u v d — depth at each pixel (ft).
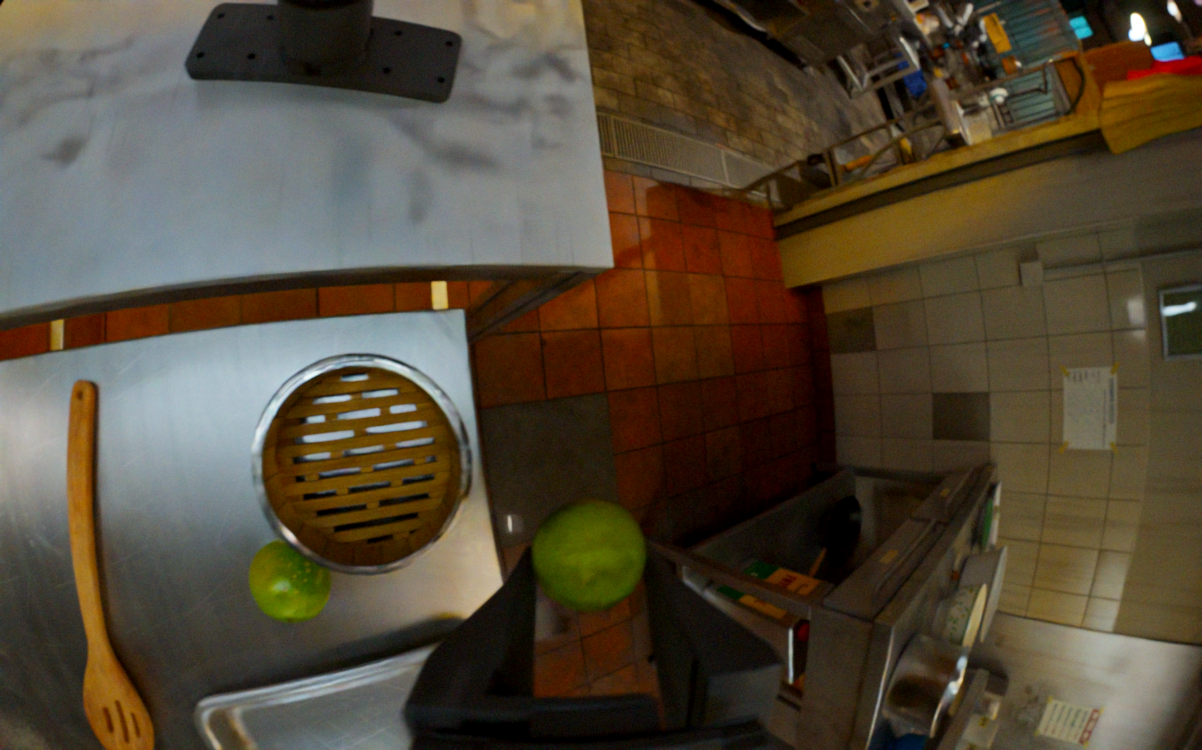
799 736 2.557
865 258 4.876
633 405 4.523
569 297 4.164
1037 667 3.083
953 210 3.716
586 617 4.130
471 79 0.851
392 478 0.801
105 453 0.509
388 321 0.881
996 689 3.320
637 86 4.761
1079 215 2.452
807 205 5.503
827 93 7.878
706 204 5.261
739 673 0.273
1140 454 2.325
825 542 4.760
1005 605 3.694
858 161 6.186
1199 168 1.151
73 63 0.300
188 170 0.528
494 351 3.748
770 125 6.311
